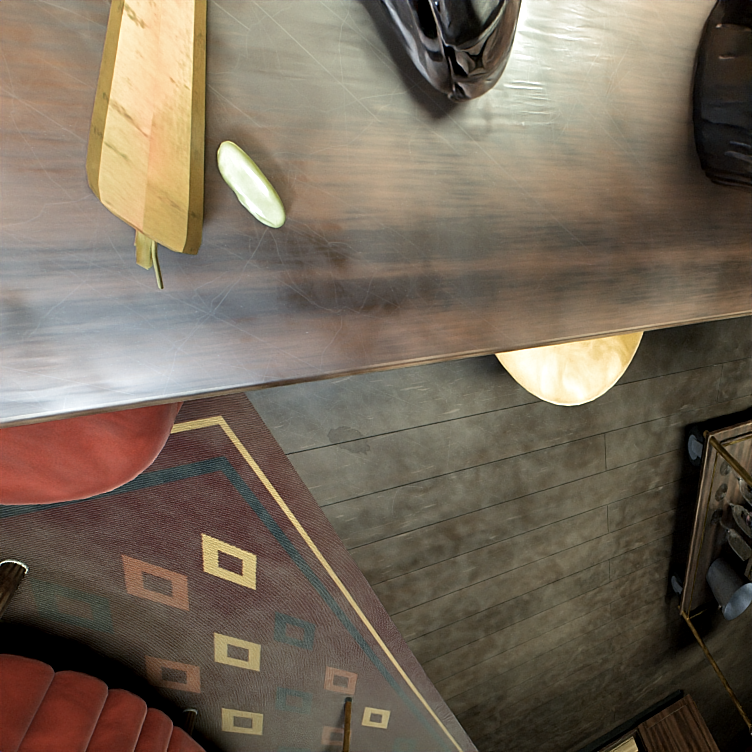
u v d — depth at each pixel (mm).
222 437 744
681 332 1139
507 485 1131
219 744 1125
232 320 213
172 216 169
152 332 201
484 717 1755
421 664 1364
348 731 1227
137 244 173
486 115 218
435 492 1030
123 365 202
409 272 239
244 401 731
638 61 238
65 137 160
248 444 770
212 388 224
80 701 660
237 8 163
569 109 235
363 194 211
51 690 639
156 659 908
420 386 871
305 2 170
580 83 231
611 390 1129
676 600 2058
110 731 685
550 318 297
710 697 3379
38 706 619
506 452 1070
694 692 3078
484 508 1135
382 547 1042
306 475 855
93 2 148
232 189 185
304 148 192
